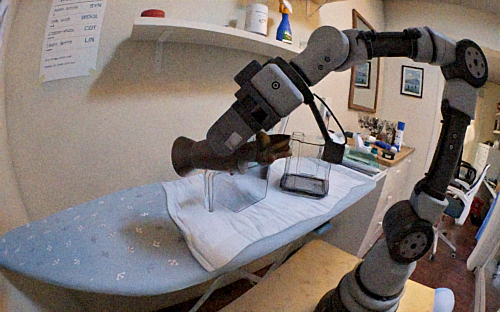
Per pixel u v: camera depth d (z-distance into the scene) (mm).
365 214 1039
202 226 388
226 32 473
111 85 470
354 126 1408
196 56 604
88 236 288
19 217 292
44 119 352
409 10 1106
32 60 257
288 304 386
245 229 391
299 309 371
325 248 581
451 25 800
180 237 349
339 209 500
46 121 358
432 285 918
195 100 659
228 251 327
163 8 469
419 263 1192
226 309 366
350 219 1130
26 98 284
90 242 275
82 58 377
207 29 440
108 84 463
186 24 403
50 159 395
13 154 287
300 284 446
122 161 565
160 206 439
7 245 149
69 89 384
